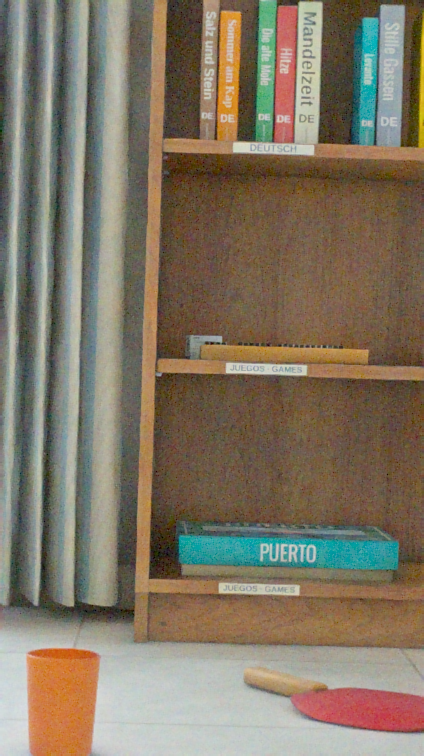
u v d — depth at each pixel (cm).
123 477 295.6
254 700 221.7
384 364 294.0
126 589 294.9
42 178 277.6
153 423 262.3
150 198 261.9
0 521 278.5
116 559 279.3
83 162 274.2
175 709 214.6
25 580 284.2
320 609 265.0
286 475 293.9
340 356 272.3
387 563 268.4
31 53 288.2
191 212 293.2
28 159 289.1
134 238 295.2
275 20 265.6
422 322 294.0
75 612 290.9
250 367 262.3
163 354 293.4
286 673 241.3
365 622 265.1
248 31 293.0
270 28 265.6
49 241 276.8
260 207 293.4
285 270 293.6
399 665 250.4
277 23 266.0
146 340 262.1
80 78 275.0
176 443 293.6
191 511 293.7
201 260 293.3
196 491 293.7
